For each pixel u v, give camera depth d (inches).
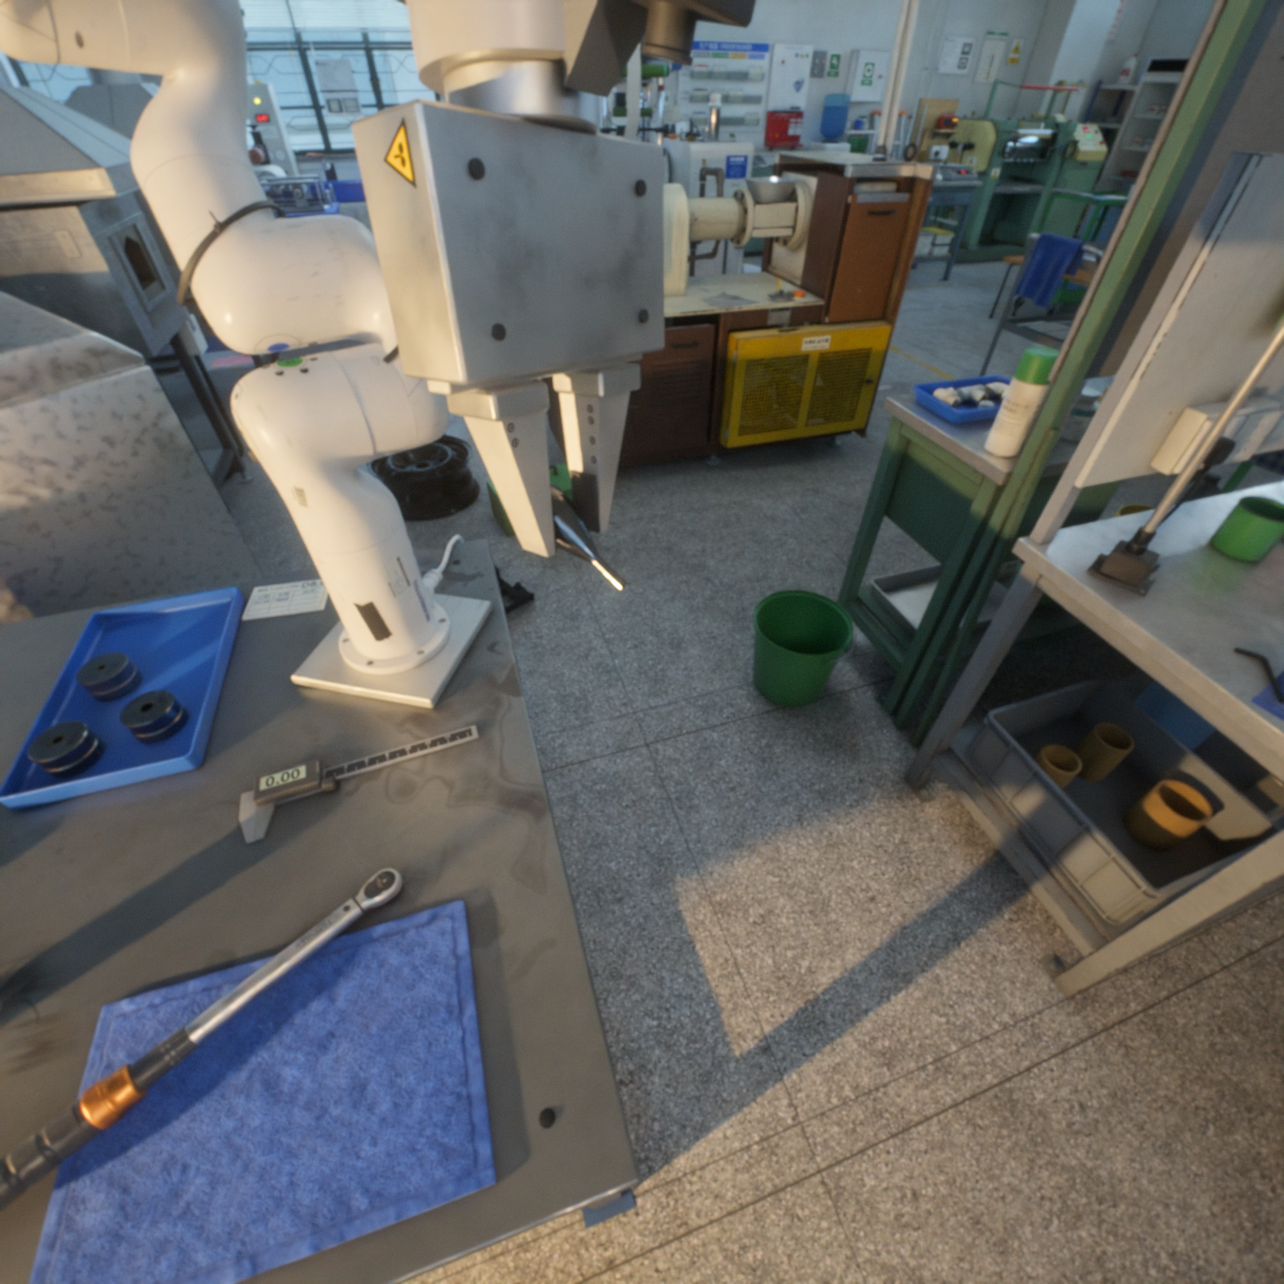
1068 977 45.46
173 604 28.94
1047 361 41.25
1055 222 248.99
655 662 73.32
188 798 21.60
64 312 70.17
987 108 223.96
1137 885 40.60
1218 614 35.00
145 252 79.15
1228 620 34.60
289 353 158.12
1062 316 115.82
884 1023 44.97
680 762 62.54
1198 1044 43.66
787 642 72.43
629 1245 36.00
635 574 86.41
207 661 26.62
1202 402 34.90
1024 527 54.05
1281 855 30.07
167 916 18.48
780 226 95.91
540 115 7.91
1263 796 46.24
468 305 8.15
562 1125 14.82
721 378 99.12
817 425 107.59
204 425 124.27
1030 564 40.34
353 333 20.46
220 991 16.78
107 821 20.87
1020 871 48.18
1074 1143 39.51
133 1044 15.77
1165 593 36.44
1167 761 49.72
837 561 89.06
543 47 7.29
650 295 10.86
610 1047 43.81
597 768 61.93
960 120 230.43
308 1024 16.22
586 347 10.07
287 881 19.38
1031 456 42.89
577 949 17.93
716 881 53.17
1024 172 244.94
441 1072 15.48
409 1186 13.79
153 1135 14.35
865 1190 37.89
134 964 17.42
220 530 63.20
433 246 7.67
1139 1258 35.27
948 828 57.02
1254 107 31.14
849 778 61.16
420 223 7.64
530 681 70.88
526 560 88.81
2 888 19.01
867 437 120.77
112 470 53.26
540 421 10.23
